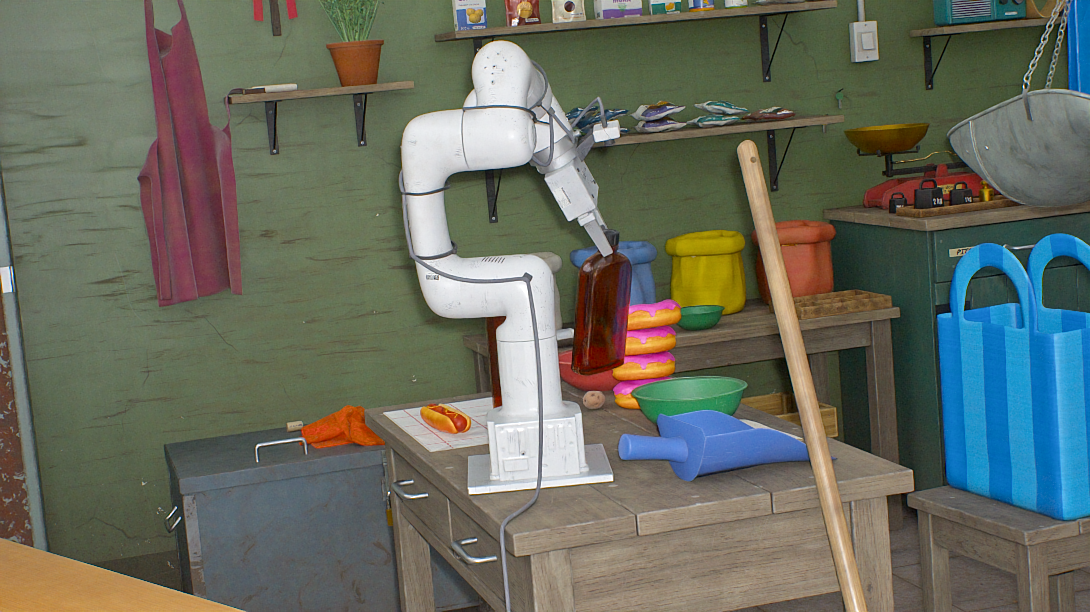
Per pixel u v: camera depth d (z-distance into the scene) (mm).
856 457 2239
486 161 2193
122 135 4536
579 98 4884
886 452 4733
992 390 2839
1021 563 2721
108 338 4577
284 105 4649
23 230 4488
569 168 2427
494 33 4547
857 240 4982
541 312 2245
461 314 2270
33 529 4141
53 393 4551
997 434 2840
